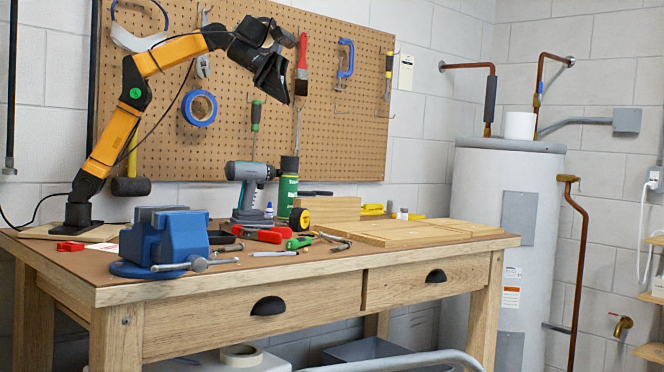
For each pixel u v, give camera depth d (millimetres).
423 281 1779
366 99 2358
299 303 1439
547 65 2764
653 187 2358
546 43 2768
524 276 2359
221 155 1918
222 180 1960
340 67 2175
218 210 1962
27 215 1555
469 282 1955
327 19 2171
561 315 2716
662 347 2331
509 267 2352
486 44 2945
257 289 1345
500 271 2071
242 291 1317
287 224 1865
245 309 1328
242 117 1959
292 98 2097
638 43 2473
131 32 1671
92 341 1145
